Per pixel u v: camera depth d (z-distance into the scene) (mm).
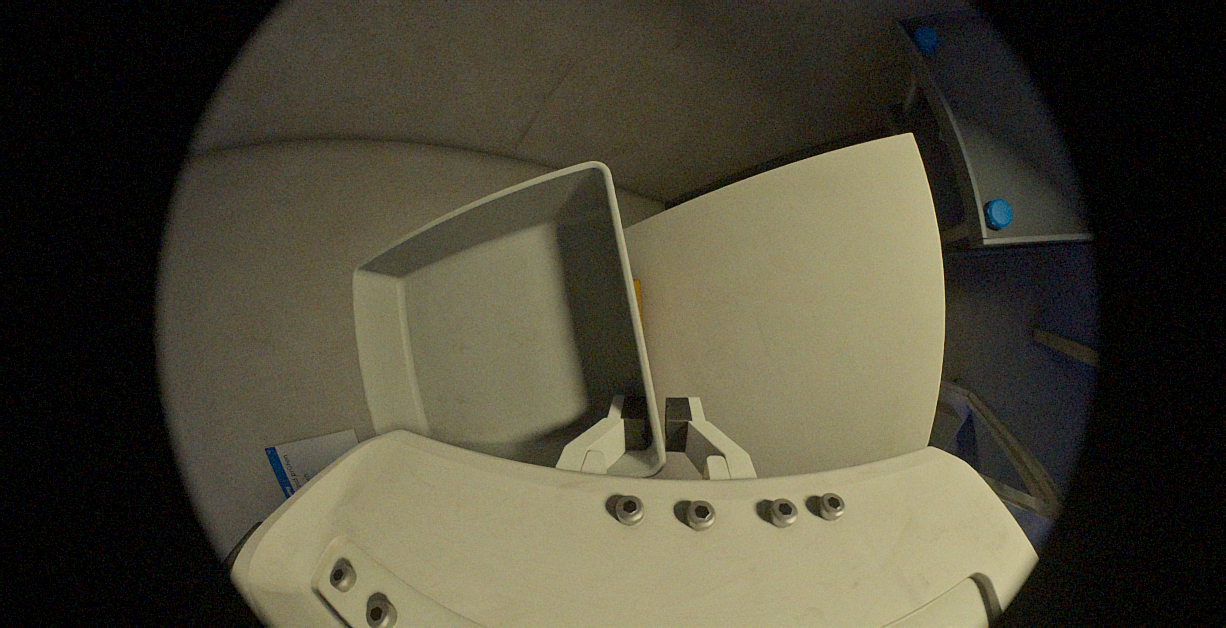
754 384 218
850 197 136
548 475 53
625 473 77
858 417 149
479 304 117
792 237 175
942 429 348
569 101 443
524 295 114
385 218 402
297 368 265
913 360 117
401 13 130
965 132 107
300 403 261
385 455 50
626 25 267
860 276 142
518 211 95
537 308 113
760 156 731
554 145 600
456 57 254
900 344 124
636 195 1006
